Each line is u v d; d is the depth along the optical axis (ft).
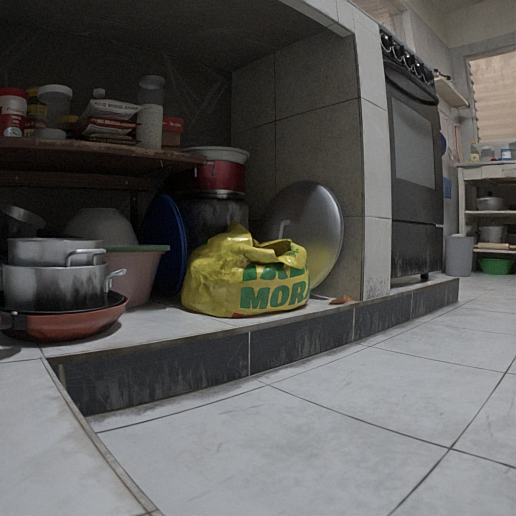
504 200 8.644
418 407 1.638
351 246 2.993
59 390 1.100
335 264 3.125
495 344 2.524
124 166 2.843
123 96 3.274
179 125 3.106
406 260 3.707
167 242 3.234
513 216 8.276
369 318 3.013
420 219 3.897
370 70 2.925
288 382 2.077
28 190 2.779
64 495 0.580
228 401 1.818
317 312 2.550
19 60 2.563
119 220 3.360
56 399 1.028
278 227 3.358
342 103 2.966
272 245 2.826
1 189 2.618
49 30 2.691
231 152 4.150
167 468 1.194
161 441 1.389
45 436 0.795
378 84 3.010
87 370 1.538
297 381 2.090
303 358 2.483
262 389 1.978
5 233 2.280
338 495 1.030
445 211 8.533
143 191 3.468
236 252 2.348
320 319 2.577
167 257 3.257
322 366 2.338
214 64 3.863
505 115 11.528
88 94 3.043
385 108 3.086
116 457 1.231
